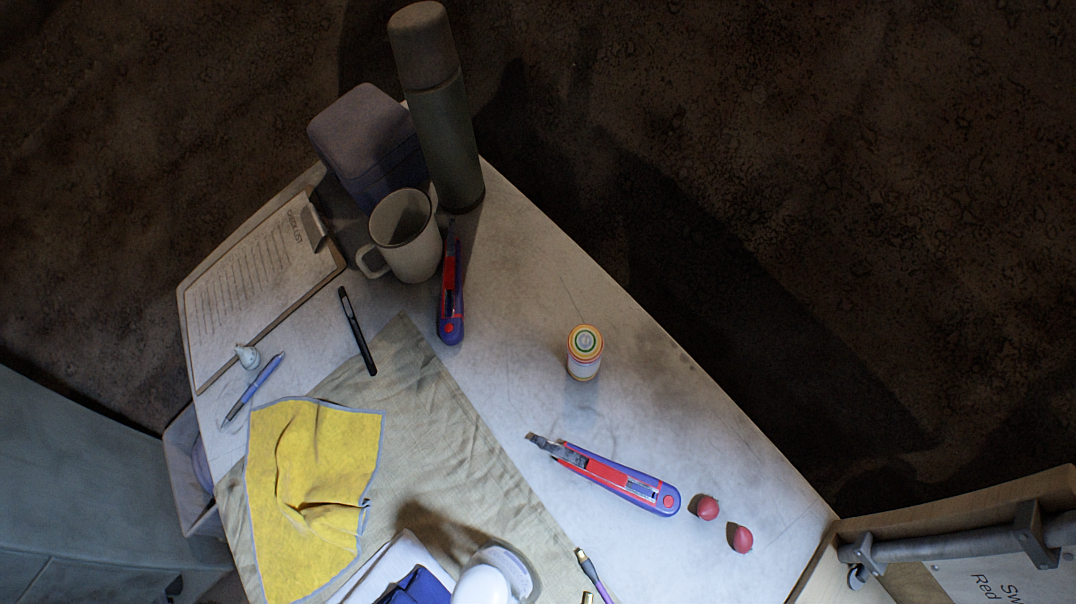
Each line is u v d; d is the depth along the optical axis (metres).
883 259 0.602
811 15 0.510
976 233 0.436
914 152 0.478
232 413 0.441
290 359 0.482
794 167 0.681
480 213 0.565
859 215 0.615
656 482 0.370
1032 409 0.417
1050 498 0.104
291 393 0.459
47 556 0.392
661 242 0.984
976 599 0.172
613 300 0.485
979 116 0.361
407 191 0.489
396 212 0.510
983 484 0.513
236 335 0.501
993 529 0.142
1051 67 0.232
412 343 0.478
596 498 0.384
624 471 0.378
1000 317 0.445
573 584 0.346
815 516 0.346
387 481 0.404
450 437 0.423
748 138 0.736
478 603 0.206
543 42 1.066
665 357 0.447
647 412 0.420
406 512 0.388
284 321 0.510
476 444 0.417
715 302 0.905
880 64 0.458
